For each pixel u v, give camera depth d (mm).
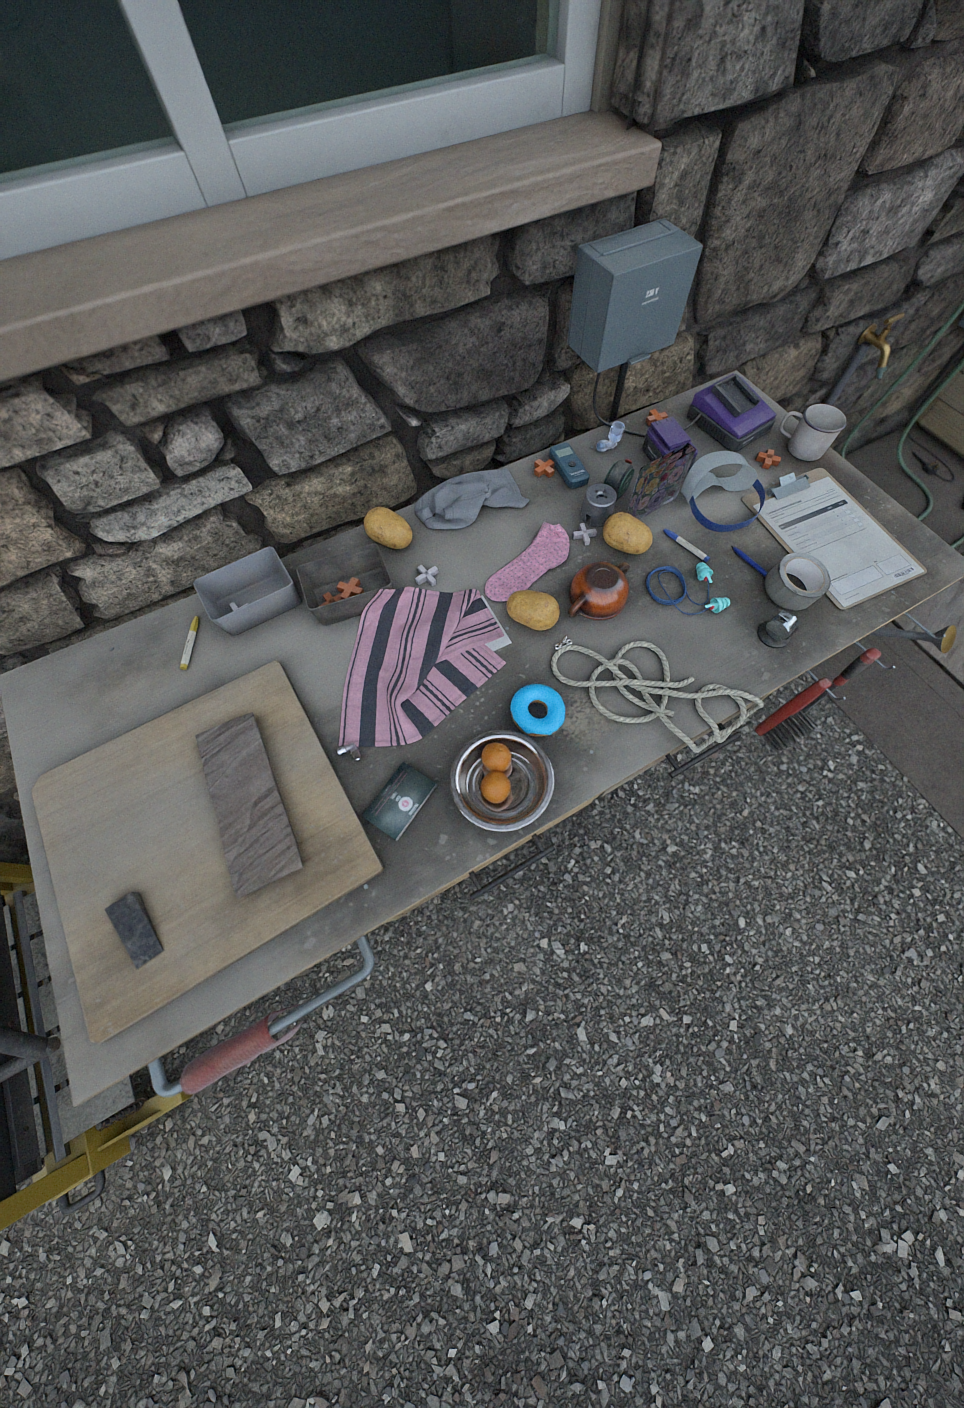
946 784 1635
